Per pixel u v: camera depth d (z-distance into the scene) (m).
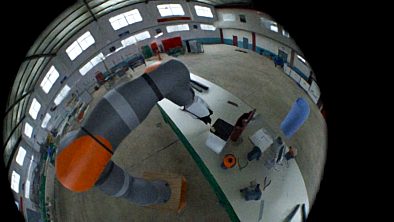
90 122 0.158
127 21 4.185
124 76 5.739
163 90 0.223
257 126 0.691
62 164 0.110
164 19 5.111
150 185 0.484
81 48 4.195
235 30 4.646
